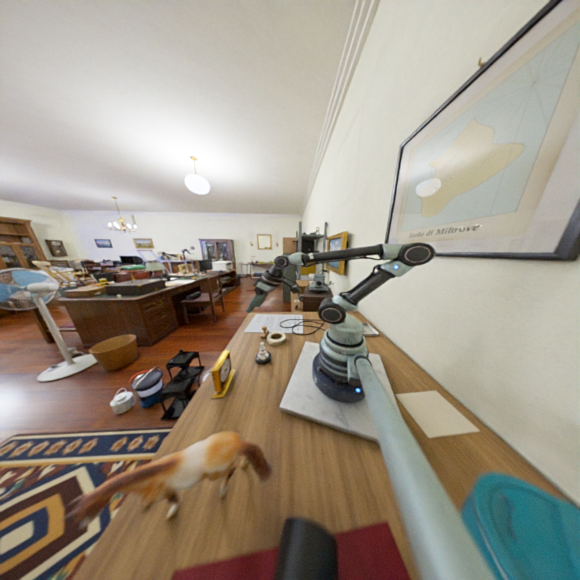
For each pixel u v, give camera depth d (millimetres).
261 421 352
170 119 1584
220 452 227
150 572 186
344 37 968
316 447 306
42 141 1920
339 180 1412
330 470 274
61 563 501
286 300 3077
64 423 909
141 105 1432
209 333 1906
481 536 115
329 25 917
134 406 1011
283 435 325
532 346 288
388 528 217
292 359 554
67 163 2407
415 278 557
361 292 360
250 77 1195
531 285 289
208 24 916
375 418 129
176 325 1997
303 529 186
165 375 1263
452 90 429
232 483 258
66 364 1338
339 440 317
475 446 309
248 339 677
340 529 216
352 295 371
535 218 278
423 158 505
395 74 661
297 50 1032
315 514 228
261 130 1720
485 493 130
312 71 1152
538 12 265
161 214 5525
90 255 5850
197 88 1279
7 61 1104
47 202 4415
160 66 1127
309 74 1172
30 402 1032
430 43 496
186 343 1698
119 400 1007
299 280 1928
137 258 5414
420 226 523
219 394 411
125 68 1141
